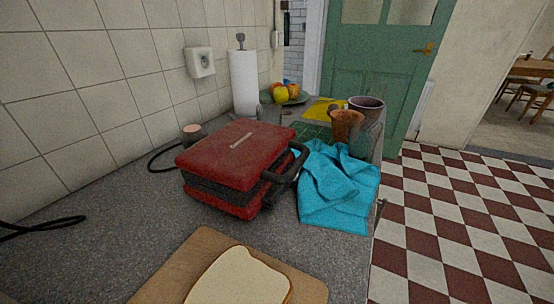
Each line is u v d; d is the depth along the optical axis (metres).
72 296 0.279
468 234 1.419
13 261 0.318
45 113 0.379
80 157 0.442
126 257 0.326
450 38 1.941
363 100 0.720
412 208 1.609
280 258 0.328
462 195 1.738
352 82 1.947
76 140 0.429
